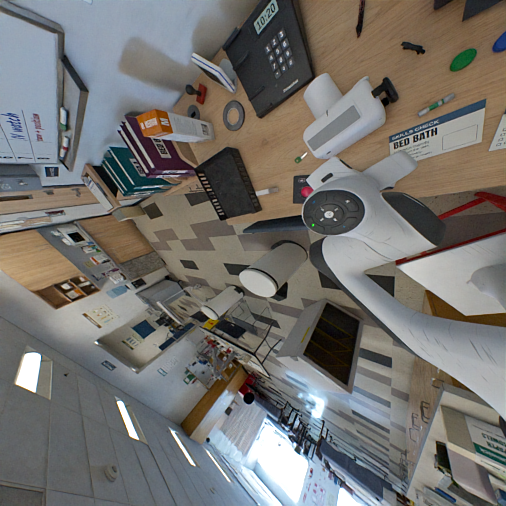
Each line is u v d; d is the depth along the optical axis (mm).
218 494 3466
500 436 573
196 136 629
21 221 2149
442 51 322
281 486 7520
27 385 2077
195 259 3173
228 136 657
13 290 2891
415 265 673
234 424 6589
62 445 1746
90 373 3574
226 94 572
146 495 2040
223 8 413
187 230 2681
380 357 1960
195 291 4360
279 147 580
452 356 168
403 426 2616
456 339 173
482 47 300
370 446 4048
